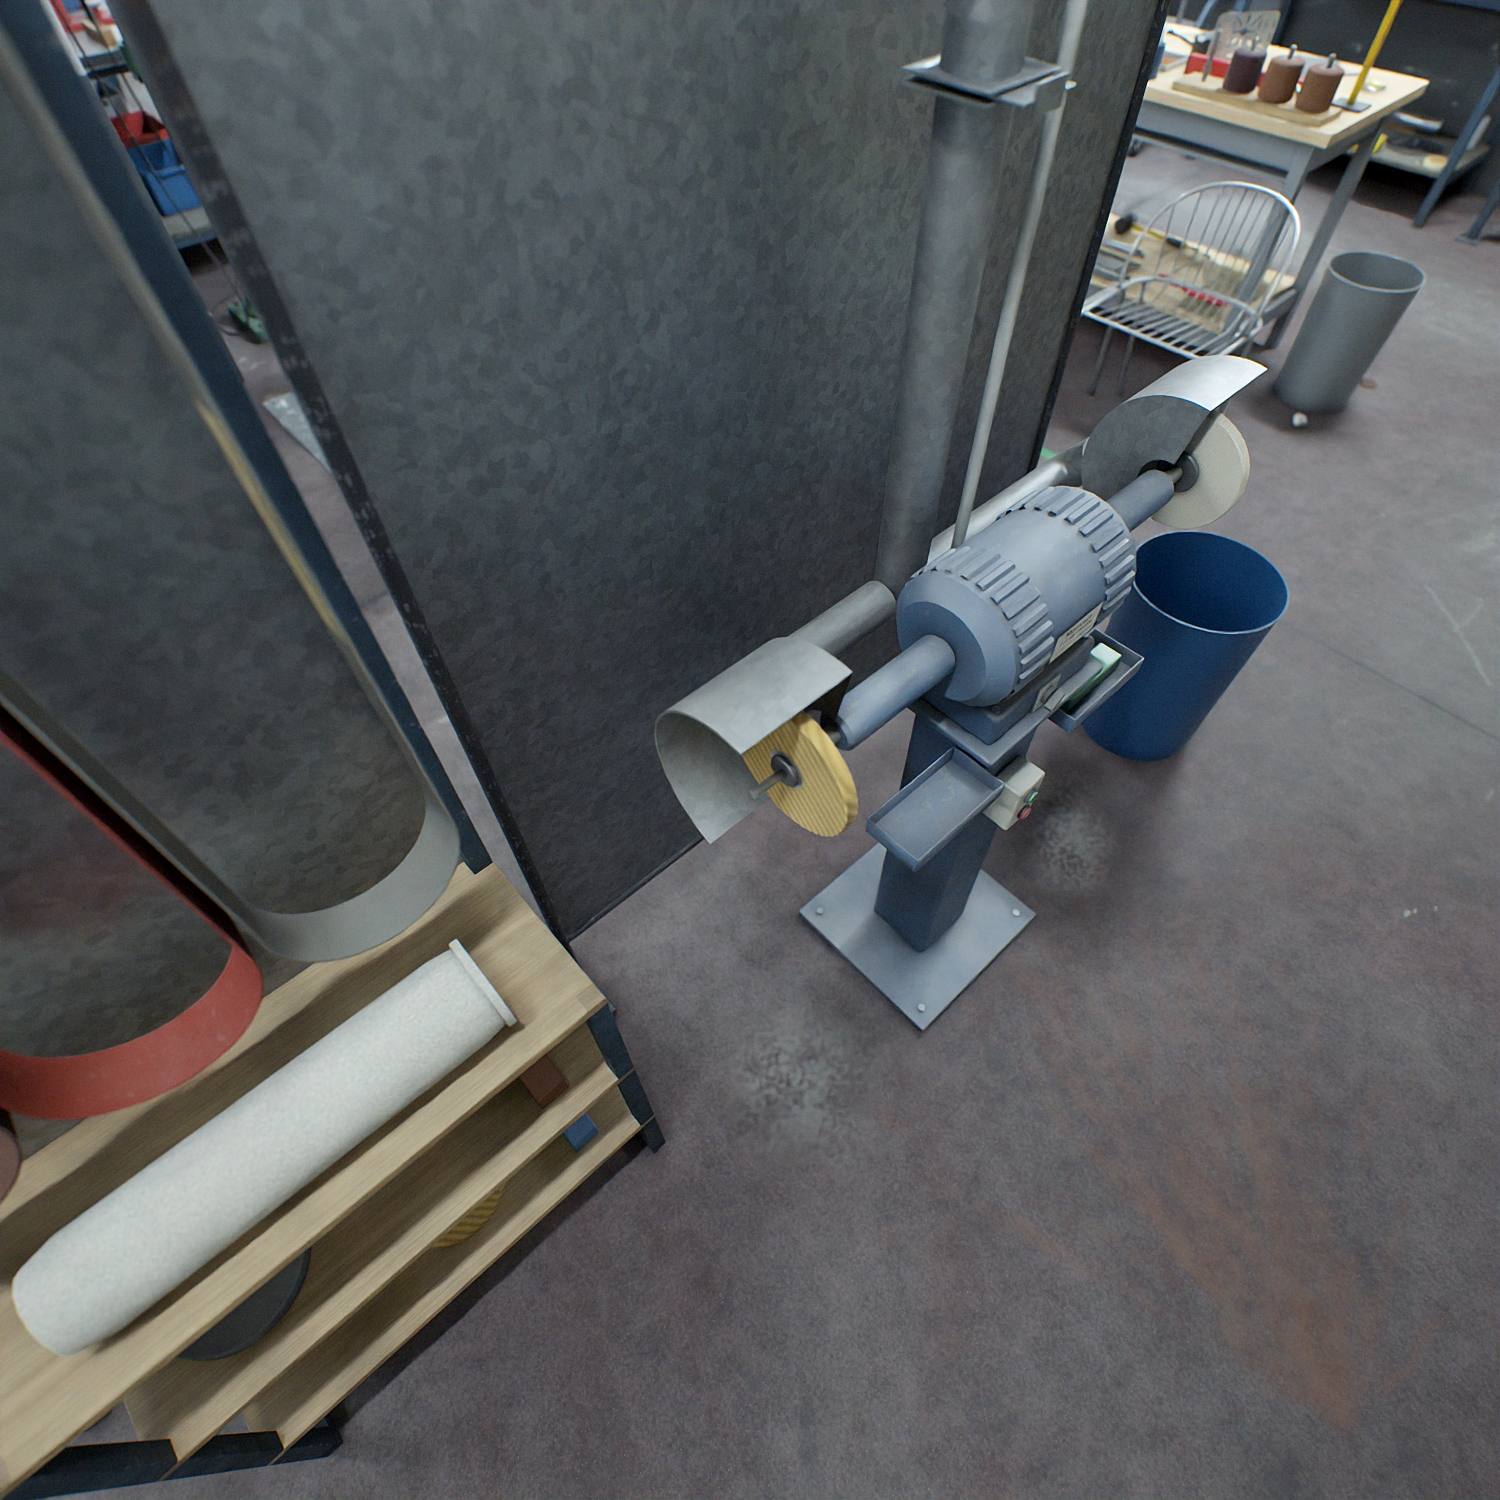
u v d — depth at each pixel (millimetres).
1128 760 2249
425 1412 1449
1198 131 2818
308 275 711
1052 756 2260
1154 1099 1737
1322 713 2335
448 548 966
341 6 624
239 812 889
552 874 1526
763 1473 1395
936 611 1086
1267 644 2493
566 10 725
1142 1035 1815
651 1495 1381
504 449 939
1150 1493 1374
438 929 1136
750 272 1026
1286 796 2174
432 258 770
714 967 1919
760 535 1350
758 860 2083
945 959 1907
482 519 974
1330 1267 1557
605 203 850
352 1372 1305
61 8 3388
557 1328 1518
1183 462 1334
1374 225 4159
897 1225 1607
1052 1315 1519
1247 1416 1431
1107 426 1347
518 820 1361
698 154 888
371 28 643
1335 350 3023
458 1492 1386
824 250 1086
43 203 523
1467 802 2156
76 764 611
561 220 830
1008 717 1203
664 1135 1708
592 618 1198
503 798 1289
